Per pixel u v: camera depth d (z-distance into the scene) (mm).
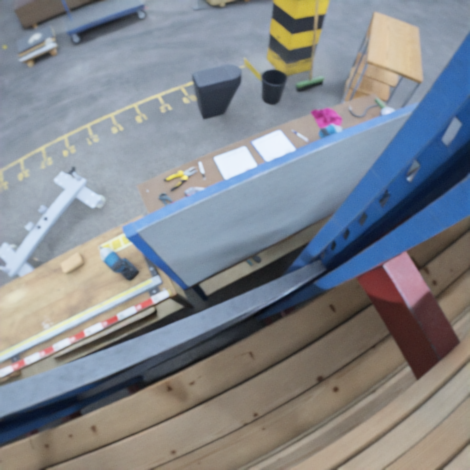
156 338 292
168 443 791
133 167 2659
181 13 3727
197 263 1080
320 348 914
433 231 242
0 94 3119
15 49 3528
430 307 357
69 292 1339
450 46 3774
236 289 2264
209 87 2480
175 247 820
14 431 654
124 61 3270
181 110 2933
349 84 2750
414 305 358
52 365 1787
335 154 792
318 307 1008
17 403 184
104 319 1299
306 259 600
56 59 3348
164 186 1566
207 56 3295
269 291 426
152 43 3415
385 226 409
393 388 802
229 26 3579
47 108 2977
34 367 1770
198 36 3472
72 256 1372
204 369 924
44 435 804
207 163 1626
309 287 665
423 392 283
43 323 1275
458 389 248
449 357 318
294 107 2983
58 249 2344
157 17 3689
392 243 310
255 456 783
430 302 359
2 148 2763
